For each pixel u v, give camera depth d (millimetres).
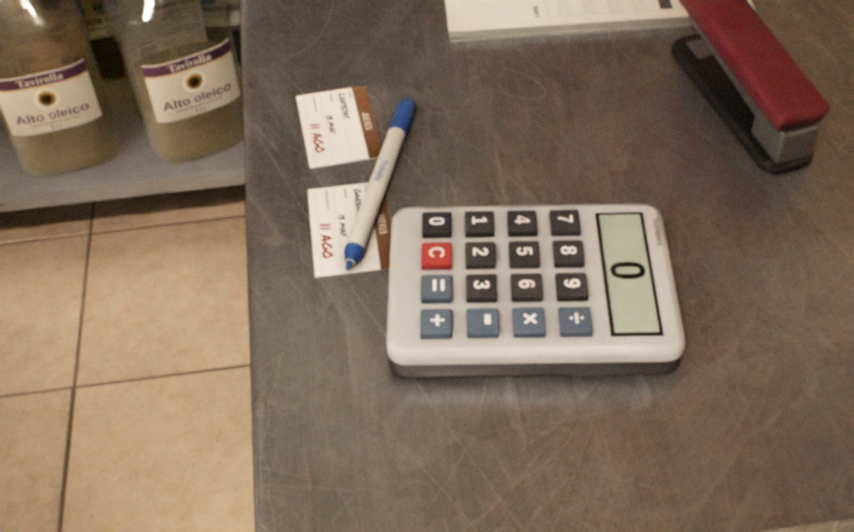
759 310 579
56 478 1430
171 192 1784
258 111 701
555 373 550
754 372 553
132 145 1652
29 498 1411
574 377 554
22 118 1521
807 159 648
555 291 563
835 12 753
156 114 1544
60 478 1430
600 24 742
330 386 555
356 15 768
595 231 591
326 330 579
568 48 735
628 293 560
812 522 496
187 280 1655
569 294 557
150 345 1573
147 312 1615
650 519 500
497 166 660
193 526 1377
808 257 603
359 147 674
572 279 563
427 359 542
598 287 564
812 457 519
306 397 551
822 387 545
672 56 726
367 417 542
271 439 535
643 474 515
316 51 742
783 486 509
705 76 700
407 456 526
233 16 1693
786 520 497
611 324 547
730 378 551
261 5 780
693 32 743
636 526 498
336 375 560
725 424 533
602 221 595
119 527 1379
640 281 565
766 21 748
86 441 1467
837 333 568
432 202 641
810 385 546
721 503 504
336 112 697
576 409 541
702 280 595
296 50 743
